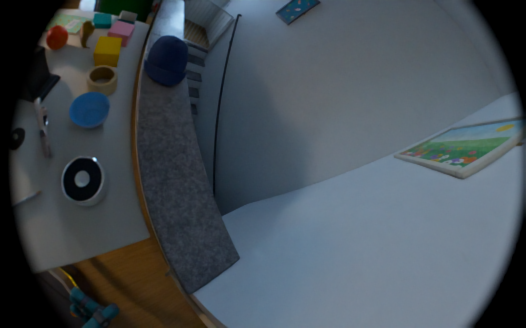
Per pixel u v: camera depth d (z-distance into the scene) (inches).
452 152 7.96
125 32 7.55
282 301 5.44
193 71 73.99
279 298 5.75
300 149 45.57
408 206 7.63
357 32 26.34
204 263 9.47
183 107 13.63
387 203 10.25
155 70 10.68
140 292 15.45
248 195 63.08
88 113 5.75
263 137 53.83
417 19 12.70
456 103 13.58
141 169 8.38
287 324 3.78
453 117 15.12
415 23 13.81
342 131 36.68
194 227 10.37
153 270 20.88
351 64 30.75
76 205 3.97
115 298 10.07
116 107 8.50
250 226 24.26
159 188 9.19
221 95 63.28
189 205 10.85
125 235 6.72
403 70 21.90
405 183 11.23
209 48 69.50
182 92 14.01
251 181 60.69
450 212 3.75
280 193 52.54
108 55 6.26
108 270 12.36
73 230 3.15
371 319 2.38
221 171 73.31
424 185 8.24
